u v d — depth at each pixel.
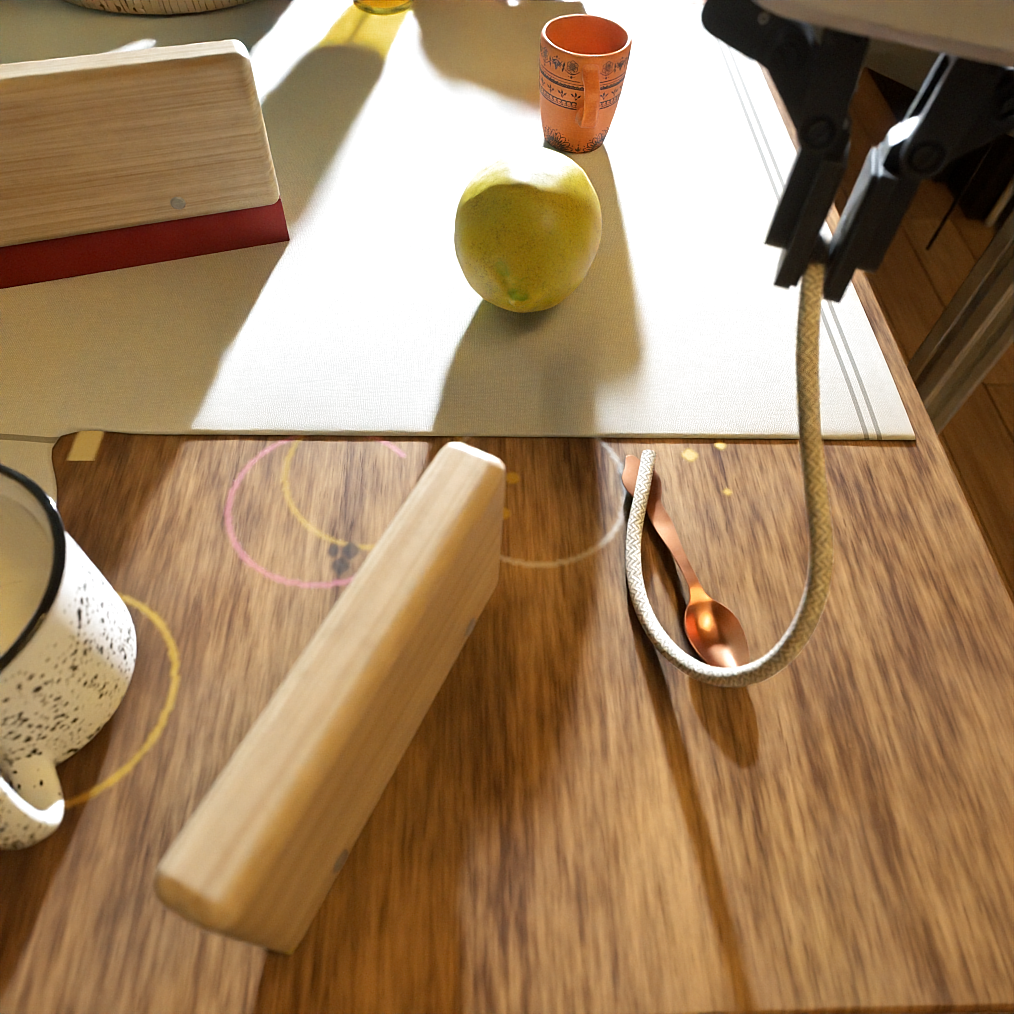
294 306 0.410
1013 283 0.741
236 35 0.573
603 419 0.375
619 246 0.450
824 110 0.208
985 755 0.290
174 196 0.391
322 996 0.238
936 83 0.213
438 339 0.400
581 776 0.279
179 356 0.386
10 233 0.379
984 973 0.249
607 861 0.263
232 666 0.297
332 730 0.180
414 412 0.372
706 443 0.371
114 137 0.359
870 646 0.313
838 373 0.397
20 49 0.548
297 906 0.200
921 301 1.667
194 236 0.419
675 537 0.332
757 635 0.314
